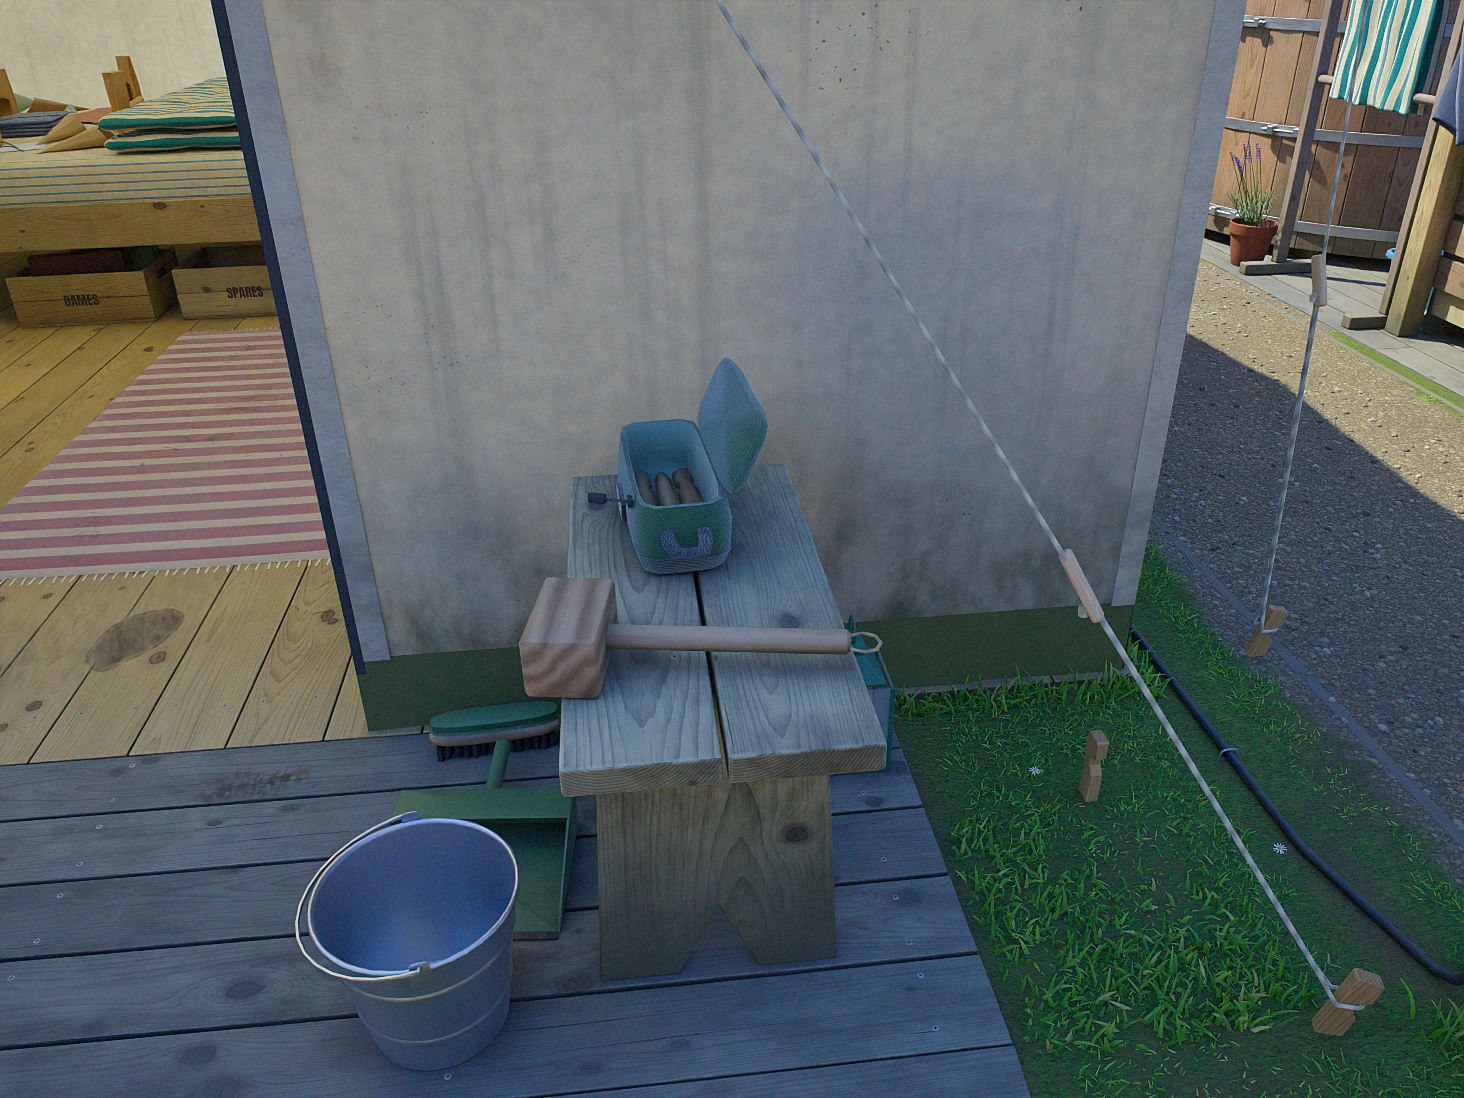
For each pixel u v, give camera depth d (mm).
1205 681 1859
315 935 1136
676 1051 1241
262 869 1493
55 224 3477
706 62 1335
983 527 1694
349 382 1483
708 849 1240
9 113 4119
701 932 1303
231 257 3916
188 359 3329
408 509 1578
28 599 2122
